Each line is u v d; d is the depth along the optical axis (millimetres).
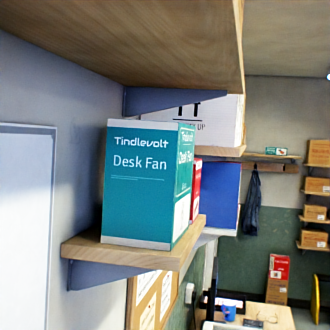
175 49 534
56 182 663
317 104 4918
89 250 685
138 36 477
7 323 544
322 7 2444
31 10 400
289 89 4970
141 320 1272
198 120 1086
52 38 516
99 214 873
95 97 800
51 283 673
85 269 735
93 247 684
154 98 960
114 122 695
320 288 5019
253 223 4954
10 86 518
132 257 671
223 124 1075
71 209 729
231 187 2027
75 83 705
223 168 2029
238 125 1270
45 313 651
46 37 513
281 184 5044
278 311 3086
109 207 704
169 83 875
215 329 2341
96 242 714
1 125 498
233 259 5203
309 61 4021
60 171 675
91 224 831
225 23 402
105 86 849
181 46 515
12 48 516
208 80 794
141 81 872
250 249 5156
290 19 2717
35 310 618
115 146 697
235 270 5205
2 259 522
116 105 928
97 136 826
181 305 2282
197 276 3040
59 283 704
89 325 864
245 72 4891
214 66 639
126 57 612
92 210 831
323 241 4720
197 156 1129
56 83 638
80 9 386
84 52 594
